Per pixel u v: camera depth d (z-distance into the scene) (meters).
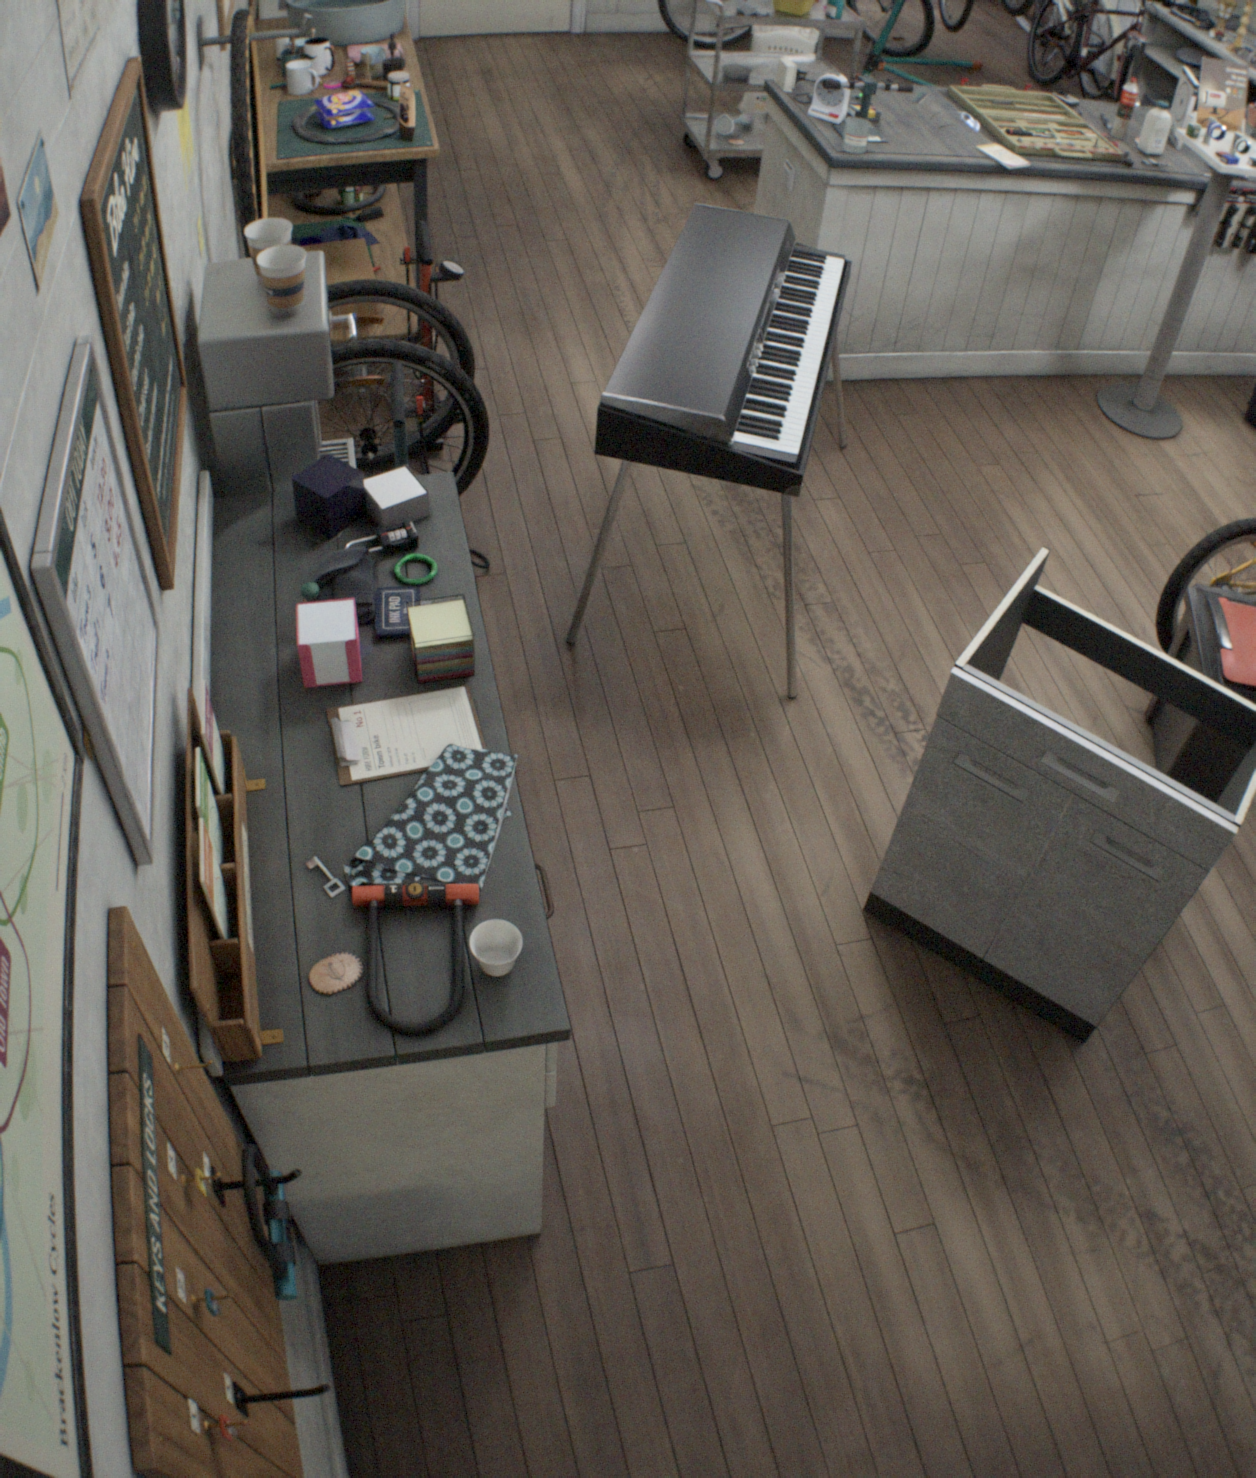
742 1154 2.473
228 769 1.872
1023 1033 2.696
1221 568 3.849
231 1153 1.507
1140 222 4.071
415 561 2.234
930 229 3.948
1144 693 3.435
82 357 1.207
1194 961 2.845
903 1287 2.295
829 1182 2.441
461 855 1.824
